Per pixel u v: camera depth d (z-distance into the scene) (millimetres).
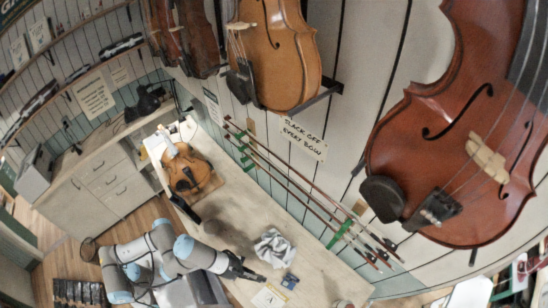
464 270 233
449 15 72
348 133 357
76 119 1054
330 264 646
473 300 368
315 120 410
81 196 1075
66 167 923
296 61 213
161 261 730
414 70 201
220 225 767
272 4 182
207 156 1036
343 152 394
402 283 435
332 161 436
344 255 641
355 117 325
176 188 773
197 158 920
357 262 592
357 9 210
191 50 409
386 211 197
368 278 588
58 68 727
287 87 248
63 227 972
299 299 561
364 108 300
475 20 56
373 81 261
